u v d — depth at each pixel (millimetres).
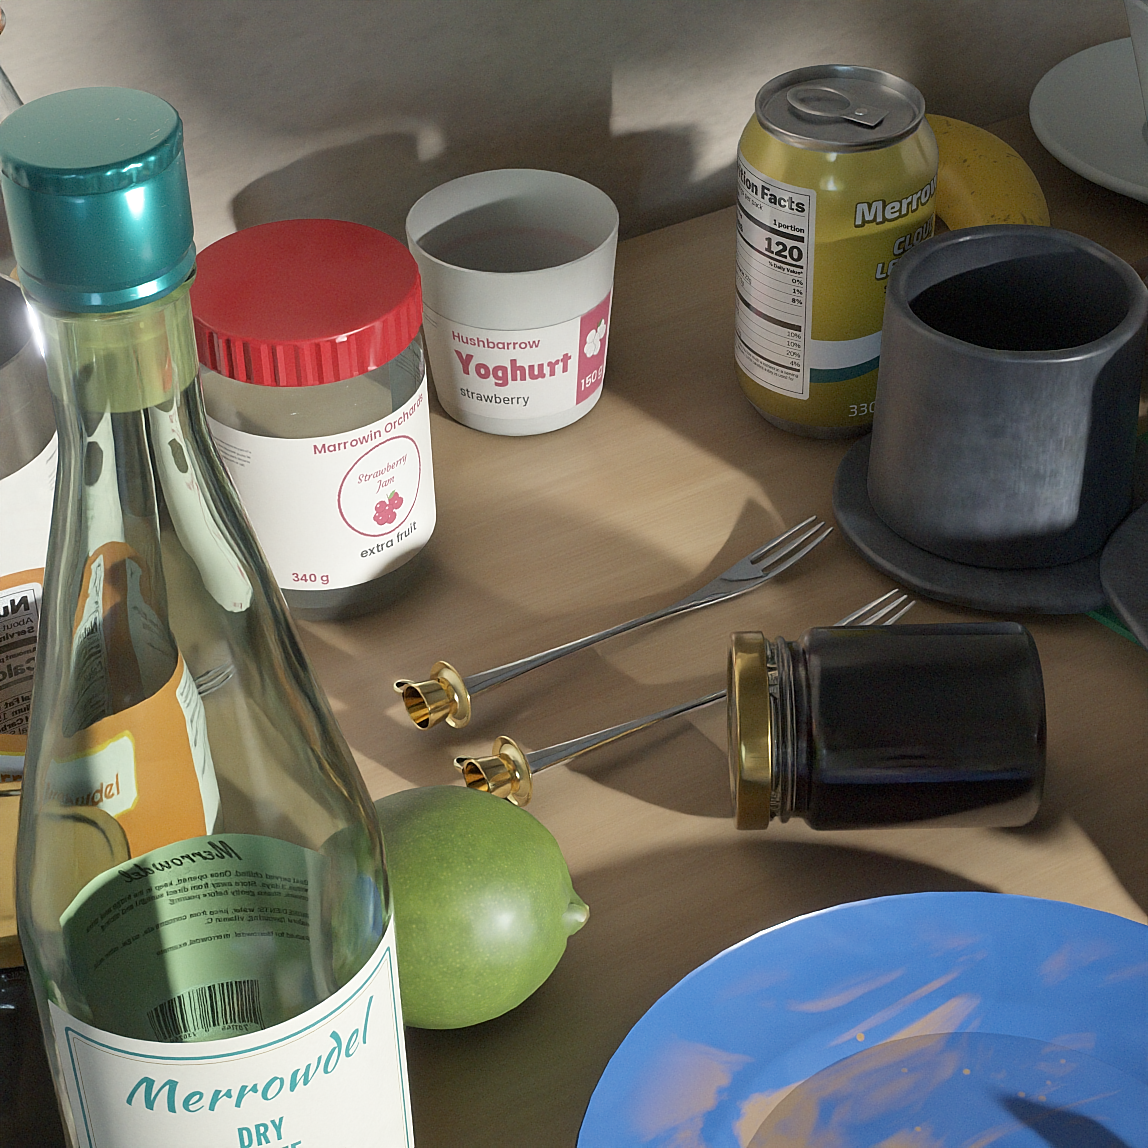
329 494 781
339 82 926
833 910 680
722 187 1045
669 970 690
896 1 1041
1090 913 677
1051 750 756
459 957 638
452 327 864
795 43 1025
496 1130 648
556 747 747
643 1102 634
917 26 1054
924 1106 644
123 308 444
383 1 917
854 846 726
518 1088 658
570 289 853
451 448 887
